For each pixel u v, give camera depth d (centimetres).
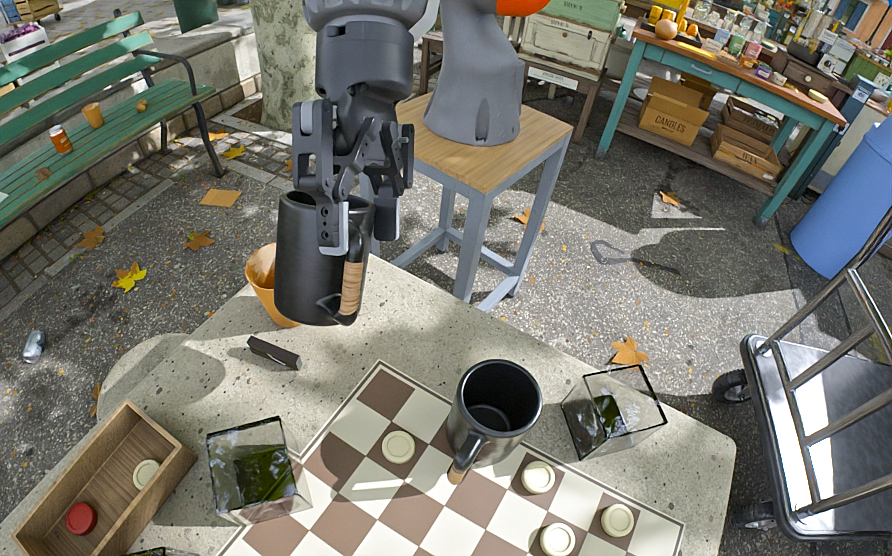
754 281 172.2
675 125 207.2
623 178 218.4
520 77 92.9
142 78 180.1
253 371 47.4
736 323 153.7
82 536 31.5
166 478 35.2
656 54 176.9
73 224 165.3
